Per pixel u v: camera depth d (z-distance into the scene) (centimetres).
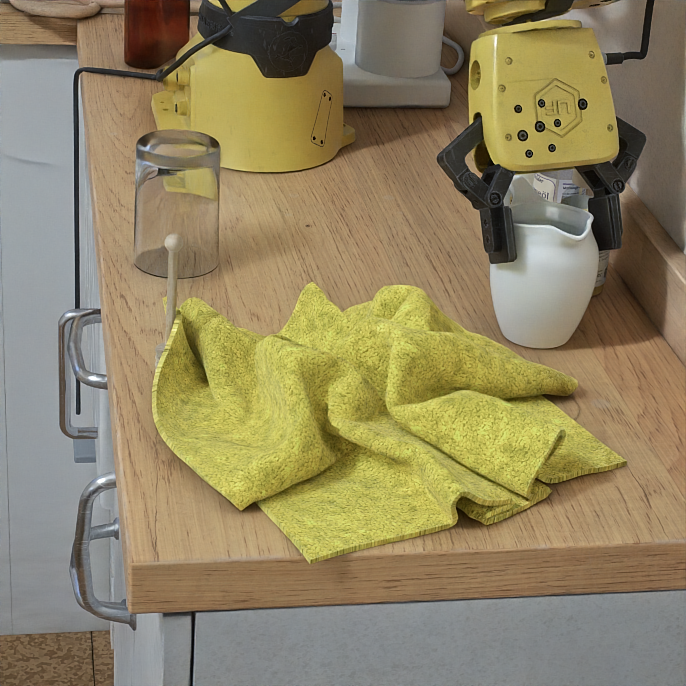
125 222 144.7
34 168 206.8
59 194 208.9
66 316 163.9
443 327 121.6
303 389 108.9
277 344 111.7
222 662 105.1
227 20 152.2
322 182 155.5
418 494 108.2
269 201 150.7
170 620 103.2
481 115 123.5
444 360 115.2
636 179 143.2
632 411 120.9
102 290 133.4
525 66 122.6
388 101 173.8
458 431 110.8
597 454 114.5
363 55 174.8
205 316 120.0
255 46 152.3
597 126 124.7
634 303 136.8
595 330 132.0
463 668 108.4
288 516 105.4
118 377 120.6
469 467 110.6
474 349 116.9
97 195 149.5
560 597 107.1
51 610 236.2
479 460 109.9
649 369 126.8
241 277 136.5
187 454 109.6
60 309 215.8
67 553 232.4
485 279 139.1
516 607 106.9
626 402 122.1
